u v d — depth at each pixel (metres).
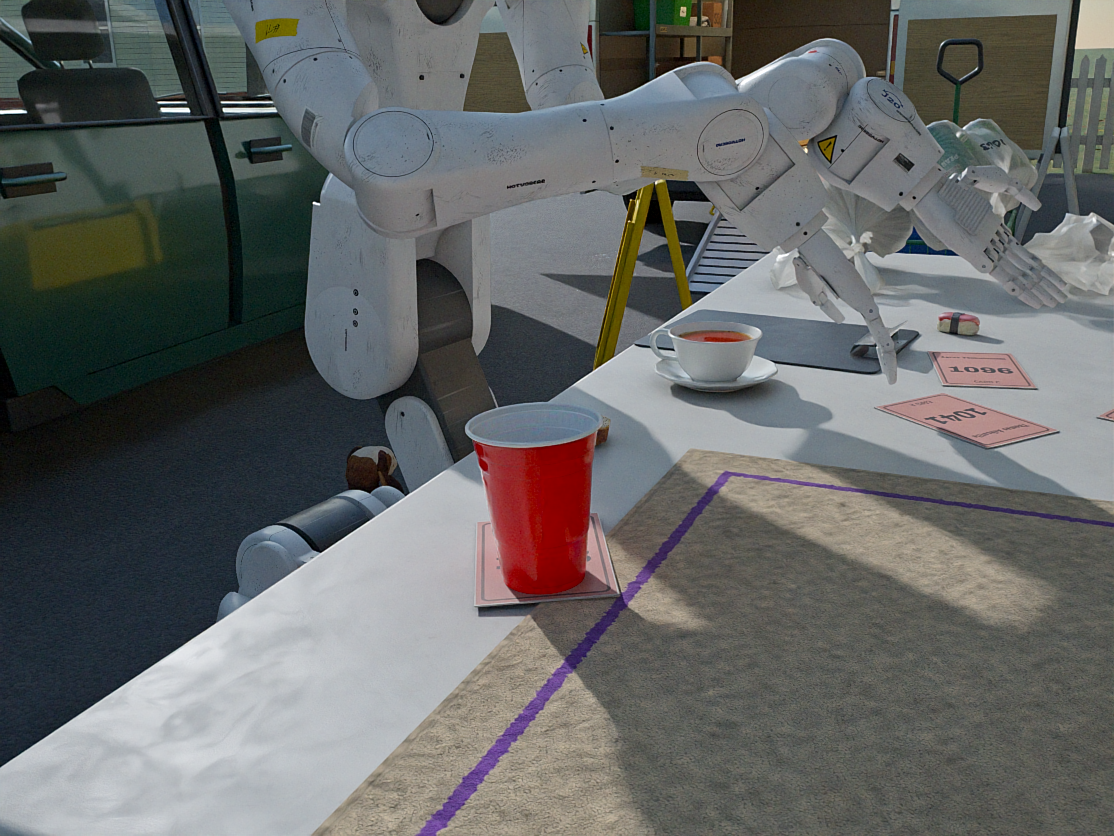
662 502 0.916
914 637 0.697
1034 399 1.178
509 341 4.486
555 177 0.992
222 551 2.605
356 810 0.547
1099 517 0.869
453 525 0.890
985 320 1.525
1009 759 0.575
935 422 1.106
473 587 0.785
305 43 0.998
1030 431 1.075
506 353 4.304
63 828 0.545
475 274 1.412
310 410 3.648
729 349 1.201
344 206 1.290
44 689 2.041
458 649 0.702
